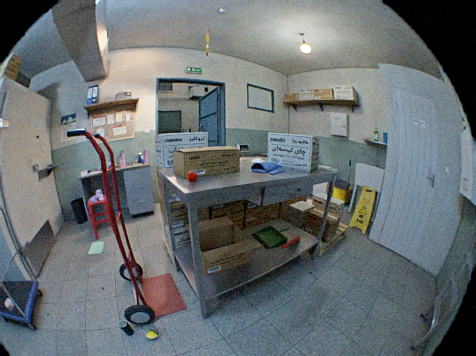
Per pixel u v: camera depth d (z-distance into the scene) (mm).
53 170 1764
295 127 3650
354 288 994
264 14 1054
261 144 3587
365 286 970
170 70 2193
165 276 1296
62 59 970
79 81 1478
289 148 1029
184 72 2317
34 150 1065
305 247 1294
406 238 1077
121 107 2075
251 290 1174
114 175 886
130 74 1907
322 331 729
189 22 1292
